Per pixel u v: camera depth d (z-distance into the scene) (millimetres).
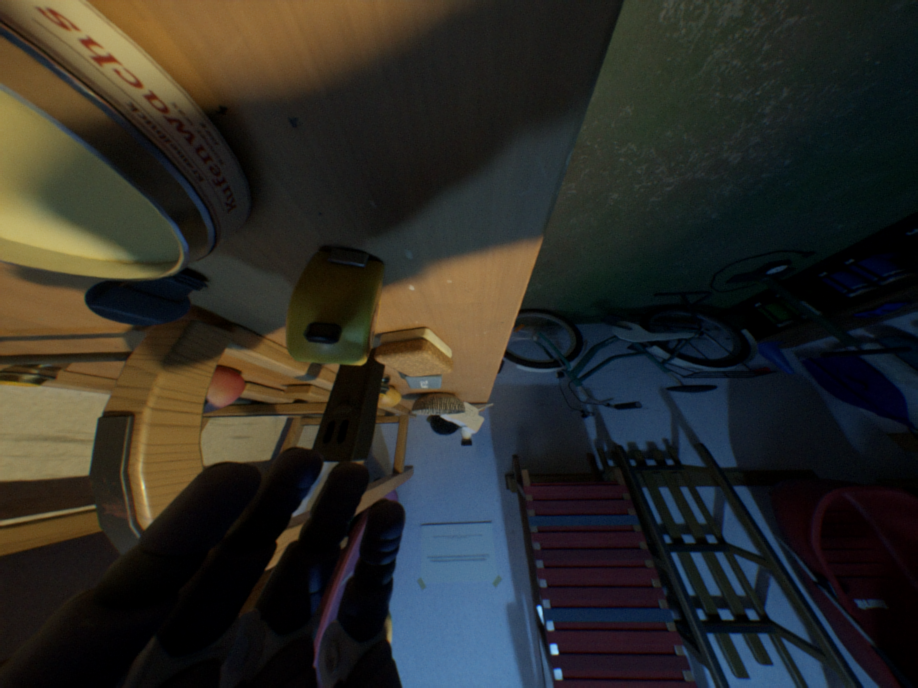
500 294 152
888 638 728
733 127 620
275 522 61
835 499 886
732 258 1084
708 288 1304
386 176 83
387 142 73
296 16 51
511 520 1020
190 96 62
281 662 53
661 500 1008
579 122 70
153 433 127
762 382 1350
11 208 65
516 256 121
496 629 834
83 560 321
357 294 102
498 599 878
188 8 50
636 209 839
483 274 133
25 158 54
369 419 195
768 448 1142
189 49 55
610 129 618
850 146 667
